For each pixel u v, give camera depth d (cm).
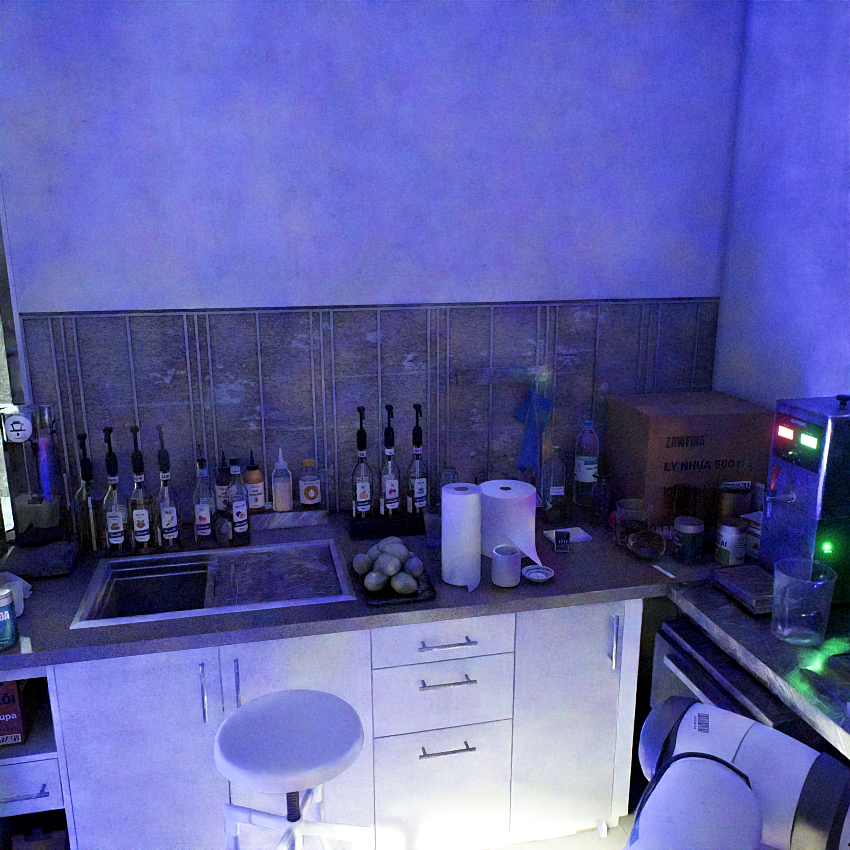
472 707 224.6
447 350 280.6
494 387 288.8
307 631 205.3
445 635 217.0
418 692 219.5
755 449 269.7
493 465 296.4
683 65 274.8
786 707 184.0
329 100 251.9
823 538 205.2
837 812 71.5
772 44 263.0
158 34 236.7
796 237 256.9
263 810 217.5
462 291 276.7
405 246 268.4
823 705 168.0
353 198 260.8
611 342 295.0
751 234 279.6
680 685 213.7
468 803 232.4
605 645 229.7
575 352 292.7
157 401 263.2
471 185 268.5
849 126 231.9
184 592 248.8
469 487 226.0
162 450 244.6
